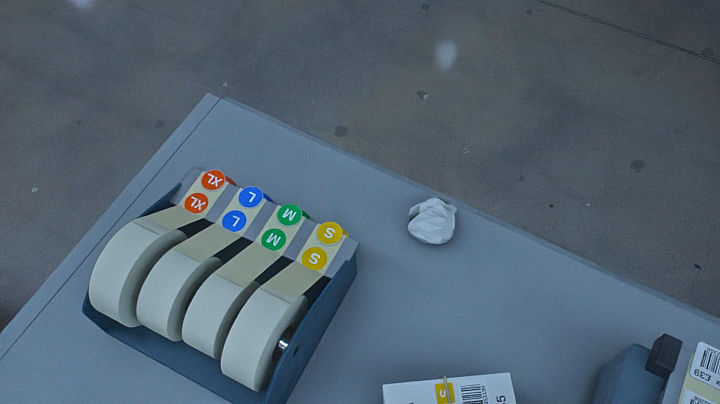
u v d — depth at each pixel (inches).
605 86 63.20
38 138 61.35
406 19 68.48
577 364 18.74
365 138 60.57
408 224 21.23
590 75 63.96
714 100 62.02
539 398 18.27
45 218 56.82
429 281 20.17
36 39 68.05
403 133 60.78
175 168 22.57
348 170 22.37
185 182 19.98
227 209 19.44
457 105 62.37
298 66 65.38
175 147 23.03
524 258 20.51
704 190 56.90
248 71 65.17
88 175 59.06
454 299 19.85
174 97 63.61
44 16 69.80
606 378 17.22
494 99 62.66
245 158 22.72
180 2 70.50
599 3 69.09
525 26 67.58
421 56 65.73
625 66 64.46
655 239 54.53
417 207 20.40
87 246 21.06
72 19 69.48
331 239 18.80
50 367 19.02
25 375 18.92
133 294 17.26
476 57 65.50
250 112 23.78
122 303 16.93
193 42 67.39
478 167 58.64
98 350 19.26
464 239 20.90
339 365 18.87
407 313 19.65
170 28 68.50
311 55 66.11
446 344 19.13
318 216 21.46
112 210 21.74
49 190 58.31
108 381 18.77
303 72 64.95
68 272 20.59
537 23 67.77
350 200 21.75
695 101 62.01
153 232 17.39
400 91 63.42
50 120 62.44
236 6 70.01
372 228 21.18
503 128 60.84
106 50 67.05
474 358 18.89
